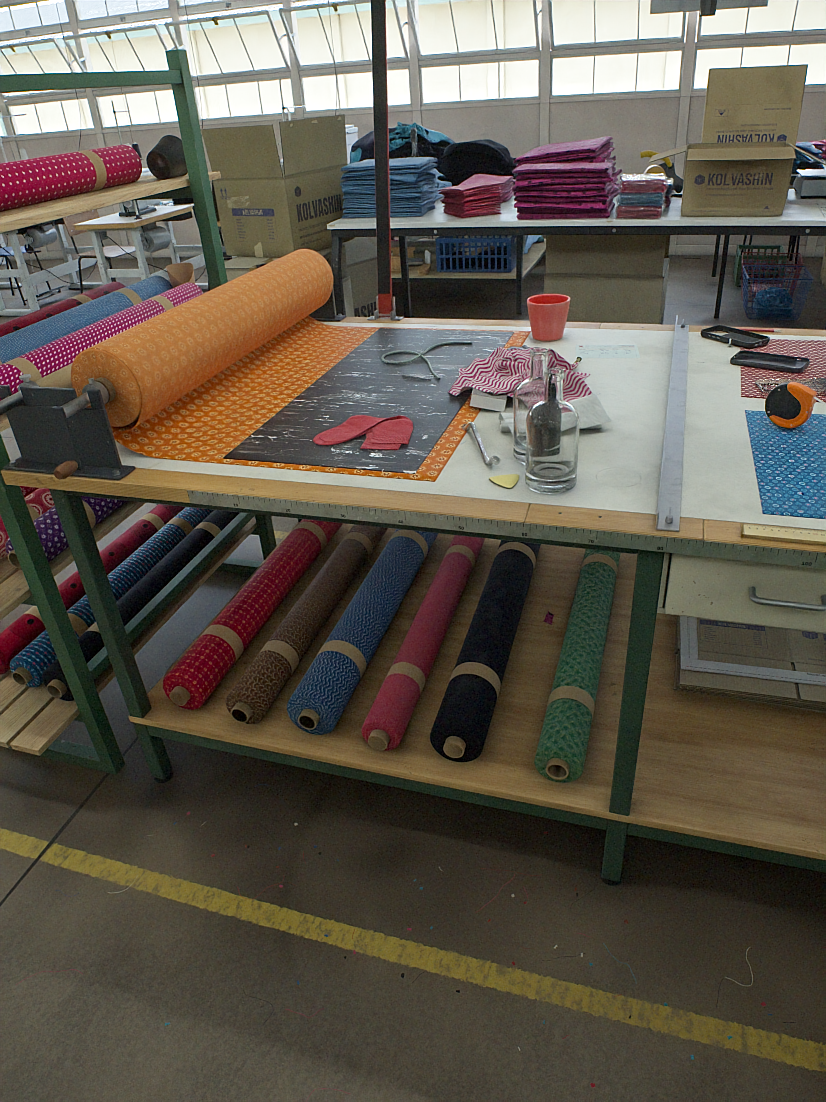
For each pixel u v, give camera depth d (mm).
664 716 1712
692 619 1932
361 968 1493
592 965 1468
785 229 2958
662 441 1364
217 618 1966
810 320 4994
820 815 1458
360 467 1340
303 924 1581
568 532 1137
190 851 1752
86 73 1596
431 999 1432
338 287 3598
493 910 1582
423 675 1793
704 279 6104
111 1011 1444
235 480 1334
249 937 1562
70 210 1659
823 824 1440
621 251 3538
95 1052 1380
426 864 1687
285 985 1472
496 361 1664
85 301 2096
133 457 1450
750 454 1298
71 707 1871
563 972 1460
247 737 1738
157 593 2141
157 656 2379
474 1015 1402
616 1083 1287
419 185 3443
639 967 1458
